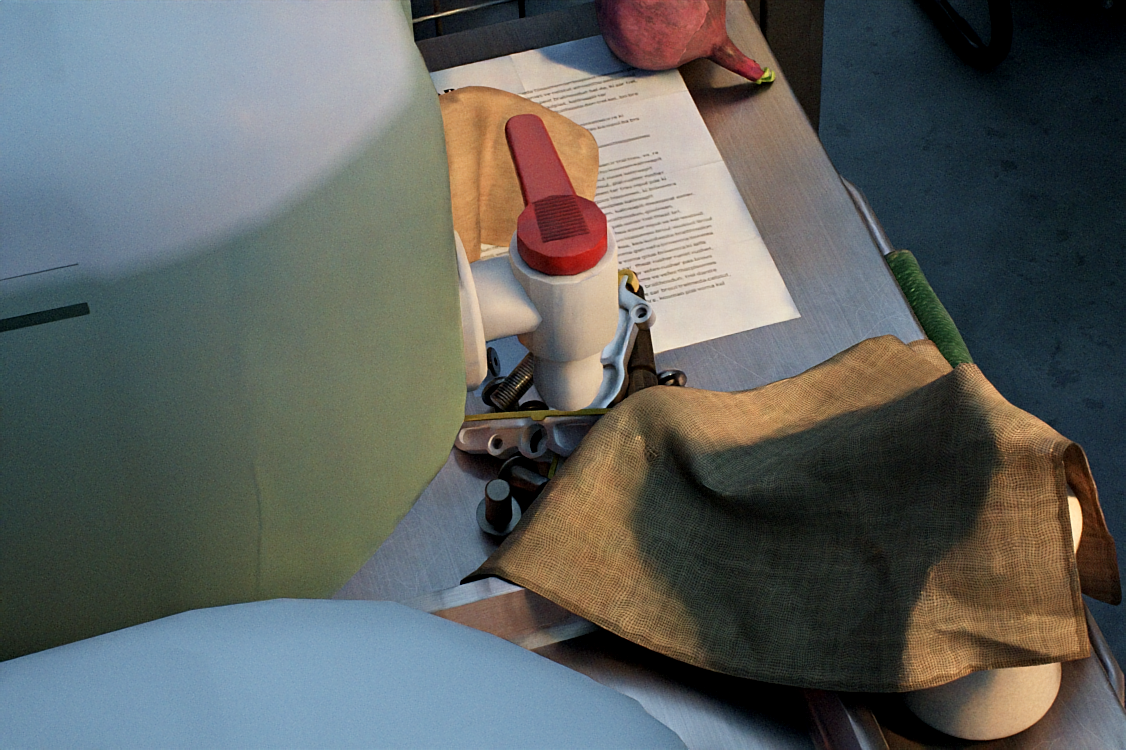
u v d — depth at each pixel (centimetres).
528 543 110.5
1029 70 263.9
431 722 45.6
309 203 60.8
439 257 66.6
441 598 109.4
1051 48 266.1
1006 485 96.2
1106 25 268.3
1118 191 251.2
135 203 58.1
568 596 109.6
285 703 45.4
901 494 102.3
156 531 65.9
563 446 115.7
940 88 262.5
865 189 252.8
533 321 76.1
